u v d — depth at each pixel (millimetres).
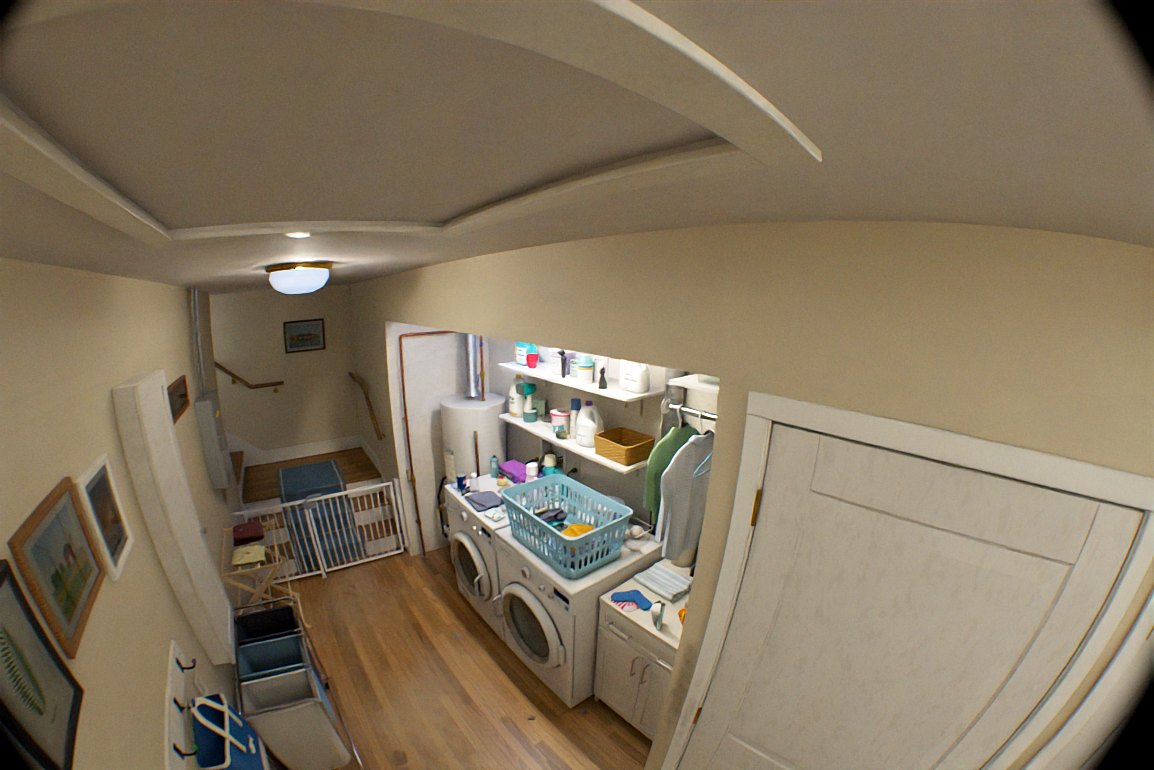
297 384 3980
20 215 189
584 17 160
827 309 686
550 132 389
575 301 1263
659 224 894
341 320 4201
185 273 1167
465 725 1759
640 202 675
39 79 69
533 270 1415
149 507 890
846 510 684
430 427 3394
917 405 561
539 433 2599
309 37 171
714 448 932
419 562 3336
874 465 632
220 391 3431
